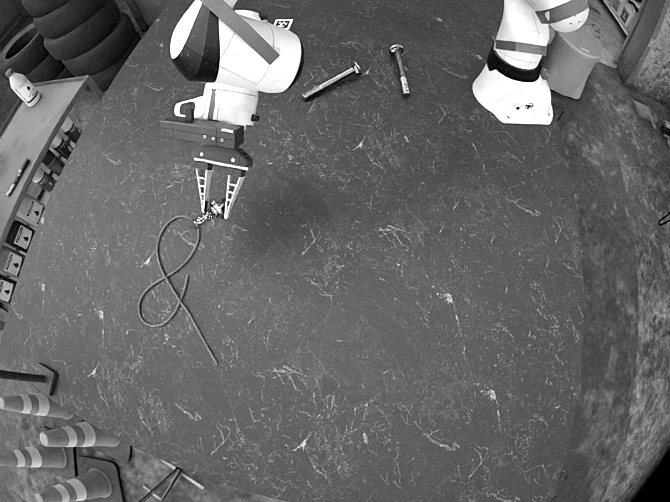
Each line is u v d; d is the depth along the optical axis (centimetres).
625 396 91.9
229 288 61.6
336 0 96.4
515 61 56.7
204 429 50.9
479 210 60.8
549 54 160.6
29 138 97.0
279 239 64.4
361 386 51.1
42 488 110.0
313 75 81.9
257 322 58.2
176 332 59.2
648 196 130.6
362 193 66.0
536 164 62.8
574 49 136.7
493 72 63.7
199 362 56.3
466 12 87.6
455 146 67.5
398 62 77.1
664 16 90.8
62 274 68.1
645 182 134.5
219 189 71.2
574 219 56.2
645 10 111.0
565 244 54.6
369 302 56.9
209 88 48.6
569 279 51.6
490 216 59.9
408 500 40.9
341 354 53.8
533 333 49.2
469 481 40.3
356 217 64.0
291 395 52.0
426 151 68.0
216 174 73.0
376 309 56.2
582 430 93.0
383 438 46.7
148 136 81.5
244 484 45.8
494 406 45.4
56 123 96.9
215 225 67.6
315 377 52.8
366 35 86.6
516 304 52.1
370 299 57.1
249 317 58.8
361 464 45.2
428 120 71.3
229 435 50.1
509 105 66.3
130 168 77.9
